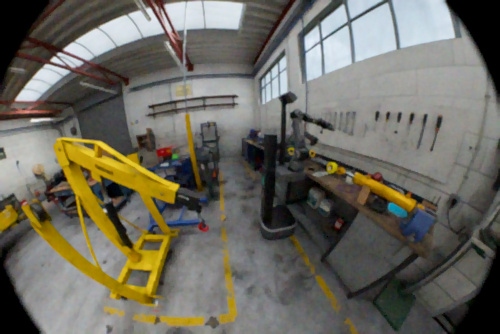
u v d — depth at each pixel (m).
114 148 3.464
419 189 0.396
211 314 0.532
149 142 3.712
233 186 2.662
